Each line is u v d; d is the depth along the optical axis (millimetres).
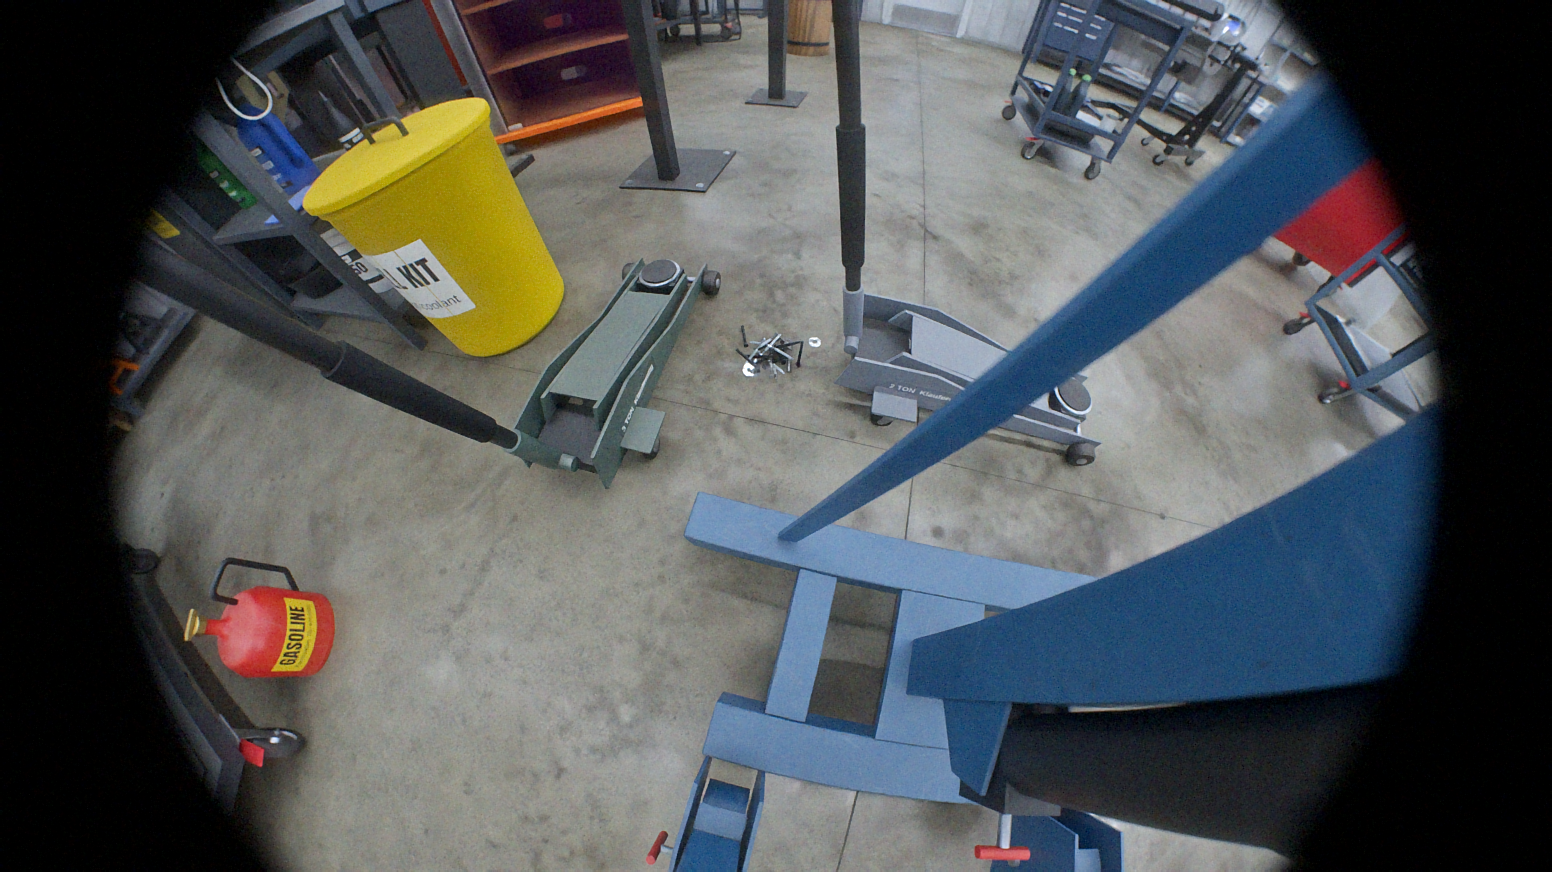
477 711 579
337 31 416
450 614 660
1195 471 820
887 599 703
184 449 813
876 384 815
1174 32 852
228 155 342
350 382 281
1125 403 917
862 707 614
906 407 795
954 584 537
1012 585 533
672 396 903
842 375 816
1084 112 1496
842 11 309
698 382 921
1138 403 919
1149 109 2926
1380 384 746
